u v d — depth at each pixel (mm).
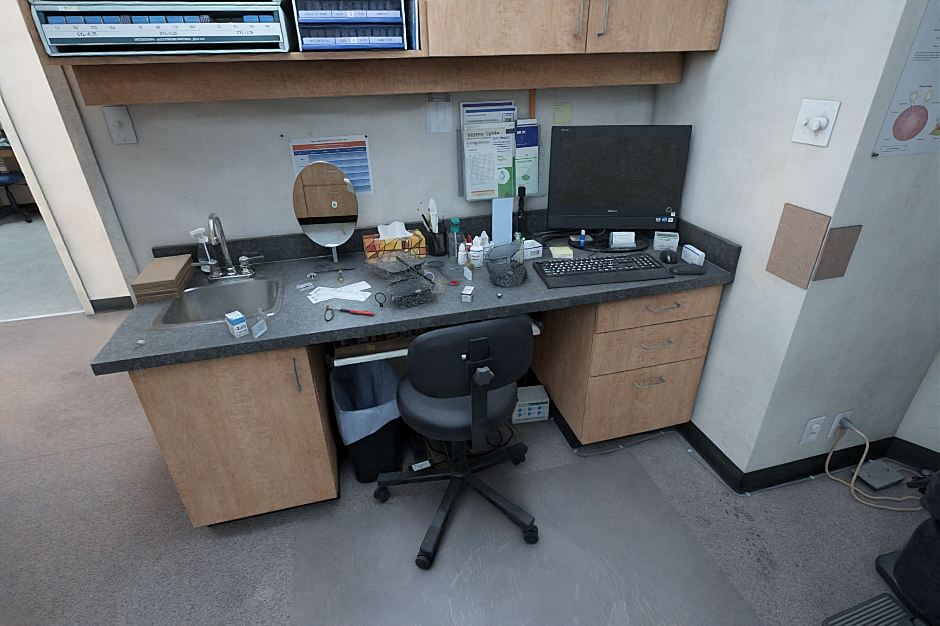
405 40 1392
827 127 1305
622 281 1644
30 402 2410
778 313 1546
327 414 1755
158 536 1714
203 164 1684
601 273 1682
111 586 1553
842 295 1486
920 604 1270
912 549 1277
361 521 1749
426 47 1422
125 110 1553
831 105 1286
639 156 1816
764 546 1633
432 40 1400
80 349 2850
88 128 1555
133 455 2070
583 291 1591
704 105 1734
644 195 1870
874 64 1177
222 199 1750
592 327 1707
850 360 1645
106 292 3220
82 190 2924
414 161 1863
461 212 2005
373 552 1638
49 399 2429
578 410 1922
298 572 1580
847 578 1528
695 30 1582
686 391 1948
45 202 2892
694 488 1855
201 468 1524
